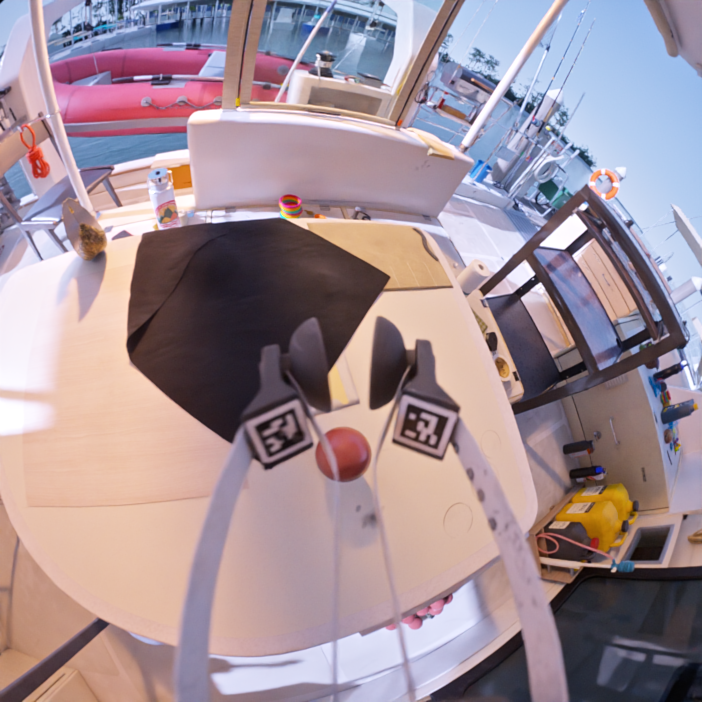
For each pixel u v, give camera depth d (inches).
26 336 9.83
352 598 11.30
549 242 73.29
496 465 17.31
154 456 11.30
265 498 12.47
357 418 15.77
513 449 18.34
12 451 7.10
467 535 14.60
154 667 15.89
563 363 62.68
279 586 10.62
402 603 11.77
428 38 17.00
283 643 9.05
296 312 17.22
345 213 38.97
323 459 11.52
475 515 15.32
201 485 11.63
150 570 8.65
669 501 30.52
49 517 7.05
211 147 23.42
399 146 30.81
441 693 18.98
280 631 9.37
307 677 23.46
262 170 29.37
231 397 13.93
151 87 33.82
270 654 8.49
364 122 28.73
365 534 13.13
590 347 33.00
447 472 16.03
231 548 10.80
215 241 16.65
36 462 7.85
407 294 20.91
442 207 44.65
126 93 30.64
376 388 3.79
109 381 11.70
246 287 16.83
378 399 3.92
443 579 12.98
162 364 13.24
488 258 78.91
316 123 25.19
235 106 21.62
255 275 17.41
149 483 10.64
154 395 12.49
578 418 58.96
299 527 12.35
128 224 26.94
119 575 7.73
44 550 5.93
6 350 8.68
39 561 5.38
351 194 37.83
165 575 8.86
